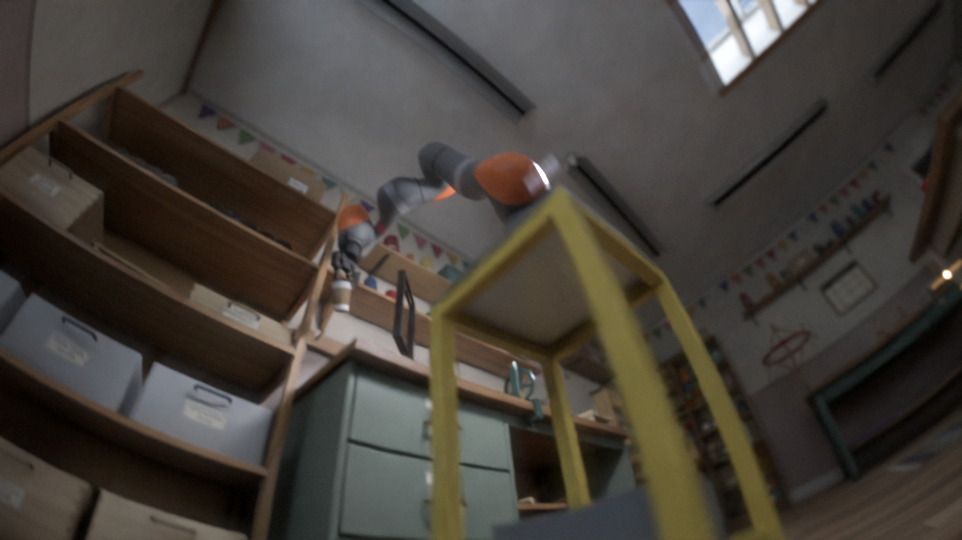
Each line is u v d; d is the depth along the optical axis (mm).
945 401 920
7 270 729
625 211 2668
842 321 2014
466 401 1073
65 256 731
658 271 662
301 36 1812
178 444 642
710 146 2284
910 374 1286
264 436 822
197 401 754
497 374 2338
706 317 3304
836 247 2217
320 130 2237
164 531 508
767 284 2834
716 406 450
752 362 2654
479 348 2072
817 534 616
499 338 767
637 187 2565
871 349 1331
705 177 2479
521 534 368
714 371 481
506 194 911
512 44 1885
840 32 1460
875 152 2053
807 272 2440
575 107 2147
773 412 2257
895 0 1091
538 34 1838
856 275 2013
